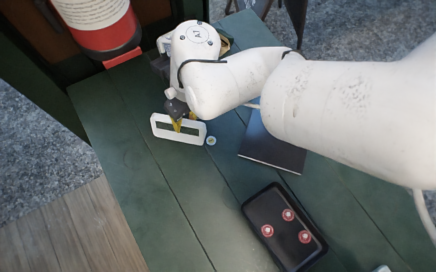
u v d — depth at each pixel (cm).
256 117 70.9
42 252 141.5
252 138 68.7
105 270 138.6
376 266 59.0
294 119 21.8
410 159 14.9
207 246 60.2
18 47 57.8
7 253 141.2
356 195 64.6
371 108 16.3
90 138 69.4
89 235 144.8
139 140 69.3
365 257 59.6
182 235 61.0
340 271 58.5
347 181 65.9
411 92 14.9
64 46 69.0
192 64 35.6
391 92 15.7
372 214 63.0
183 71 36.9
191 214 62.7
